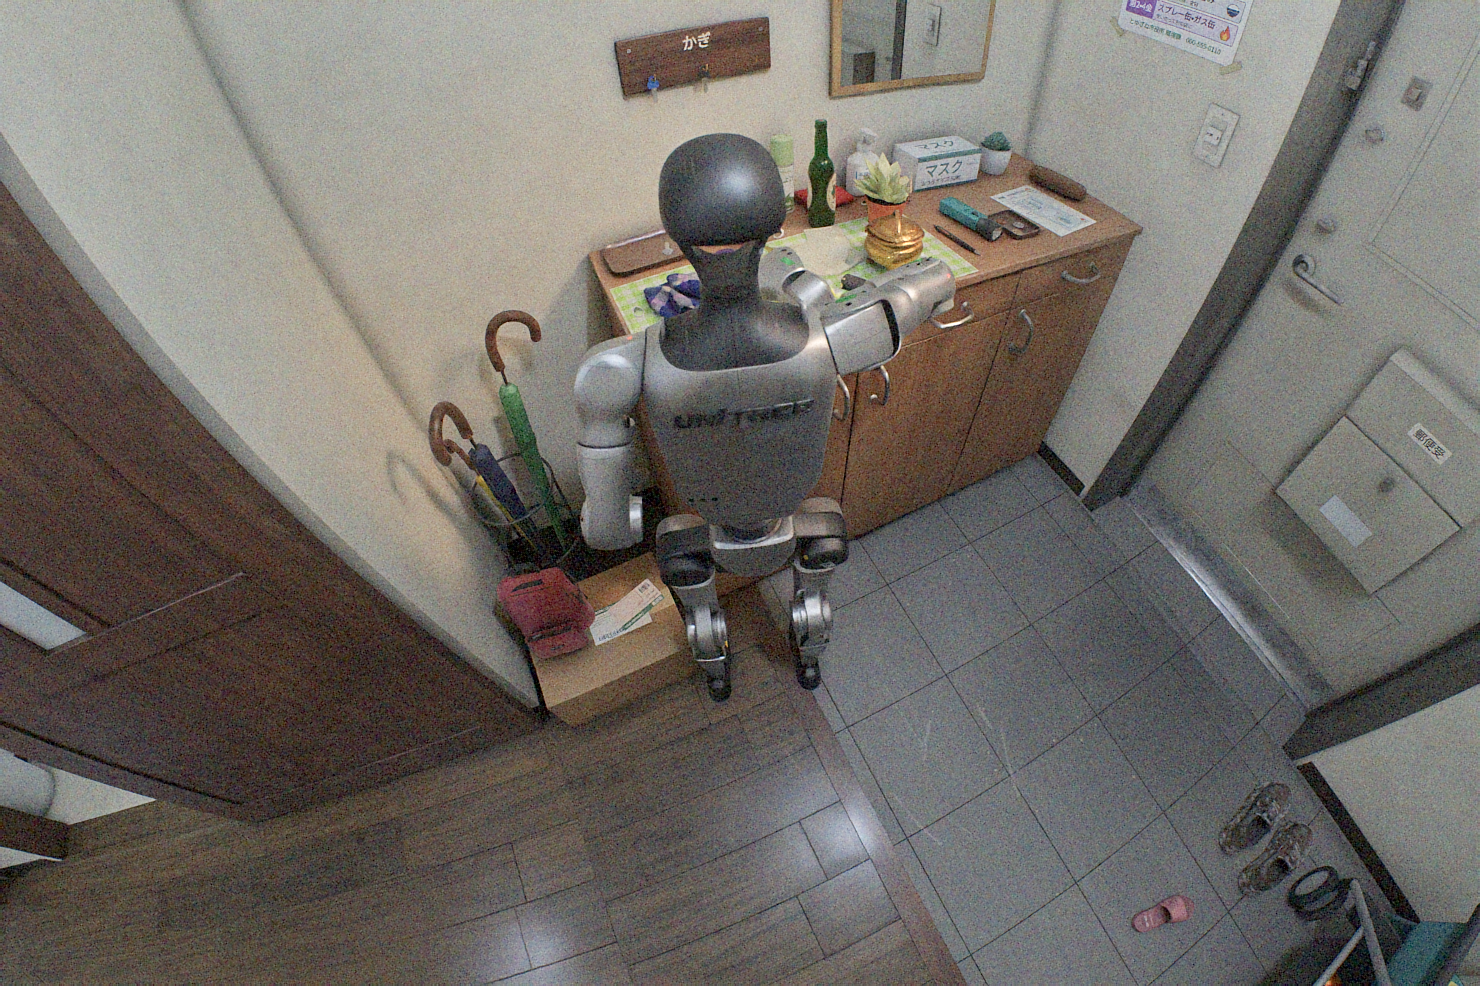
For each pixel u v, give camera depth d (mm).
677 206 428
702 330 547
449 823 1228
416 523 1038
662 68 927
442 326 1127
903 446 1362
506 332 1206
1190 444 1398
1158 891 991
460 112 853
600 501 630
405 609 890
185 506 527
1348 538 926
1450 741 692
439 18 732
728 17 912
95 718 679
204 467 509
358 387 964
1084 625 1447
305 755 1040
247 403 583
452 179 929
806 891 1109
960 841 1144
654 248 1128
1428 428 714
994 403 1406
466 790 1283
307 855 1153
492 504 1560
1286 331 1029
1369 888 849
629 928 1074
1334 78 639
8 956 801
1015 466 1819
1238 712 1219
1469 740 652
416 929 1058
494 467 1111
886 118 1190
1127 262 1251
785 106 1086
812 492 1337
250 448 566
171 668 689
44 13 284
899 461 1407
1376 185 729
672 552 901
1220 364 1231
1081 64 1123
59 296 328
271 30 627
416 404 1229
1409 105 610
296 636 768
